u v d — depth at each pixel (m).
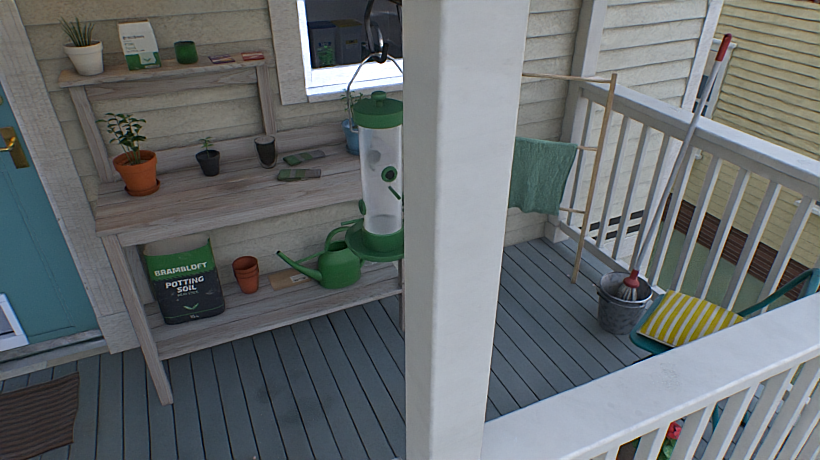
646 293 2.591
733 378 1.068
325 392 2.321
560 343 2.570
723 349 1.135
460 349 0.685
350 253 2.459
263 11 2.088
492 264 0.633
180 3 1.955
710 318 1.929
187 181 2.102
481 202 0.578
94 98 1.946
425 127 0.539
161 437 2.132
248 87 2.196
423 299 0.654
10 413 2.225
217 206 1.935
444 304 0.632
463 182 0.555
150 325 2.292
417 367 0.735
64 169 2.060
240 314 2.350
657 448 1.171
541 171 2.679
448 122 0.512
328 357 2.495
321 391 2.325
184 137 2.194
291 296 2.453
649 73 3.070
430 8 0.474
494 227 0.604
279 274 2.587
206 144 2.076
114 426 2.177
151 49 1.886
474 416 0.771
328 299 2.435
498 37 0.490
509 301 2.832
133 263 2.297
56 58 1.891
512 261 3.138
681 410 1.014
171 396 2.253
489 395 2.306
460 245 0.596
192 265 2.175
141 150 2.028
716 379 1.066
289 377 2.392
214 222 1.962
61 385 2.349
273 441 2.115
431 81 0.504
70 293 2.435
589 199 2.680
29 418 2.204
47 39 1.850
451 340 0.669
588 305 2.805
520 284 2.957
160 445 2.101
